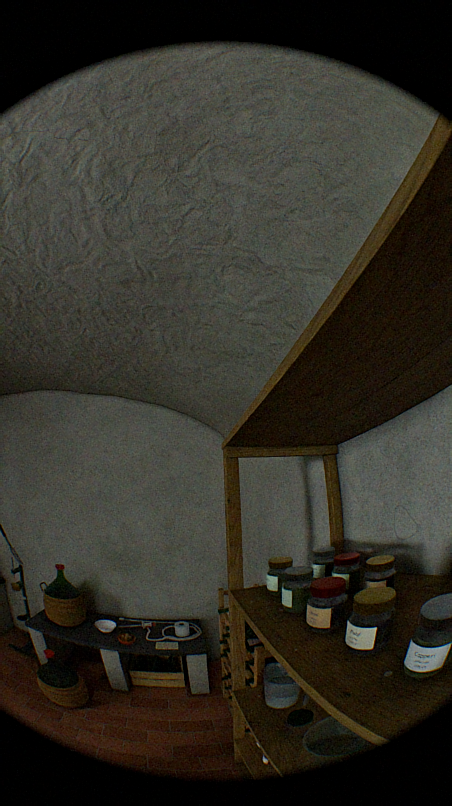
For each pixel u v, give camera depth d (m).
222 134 0.303
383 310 0.177
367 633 0.148
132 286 0.926
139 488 1.846
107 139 0.285
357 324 0.201
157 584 1.539
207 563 1.700
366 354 0.249
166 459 1.997
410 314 0.174
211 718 0.467
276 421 0.467
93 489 1.750
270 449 0.663
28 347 1.339
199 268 0.801
